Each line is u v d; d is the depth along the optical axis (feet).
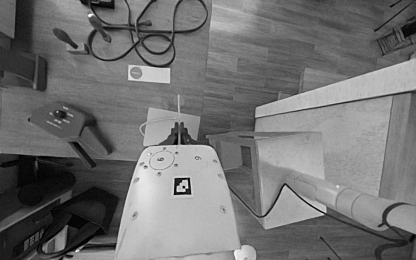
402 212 0.748
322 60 4.672
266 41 4.339
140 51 1.056
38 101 0.973
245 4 4.180
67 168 3.682
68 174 3.585
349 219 5.185
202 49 1.125
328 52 4.691
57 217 2.729
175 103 1.111
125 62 1.044
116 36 1.026
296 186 1.358
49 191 2.946
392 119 1.597
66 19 0.974
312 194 1.199
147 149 0.400
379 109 1.708
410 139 1.509
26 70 0.848
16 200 2.977
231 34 4.162
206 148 0.415
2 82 0.871
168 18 1.074
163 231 0.198
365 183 1.772
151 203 0.239
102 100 1.034
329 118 2.263
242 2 4.163
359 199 0.914
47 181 3.024
